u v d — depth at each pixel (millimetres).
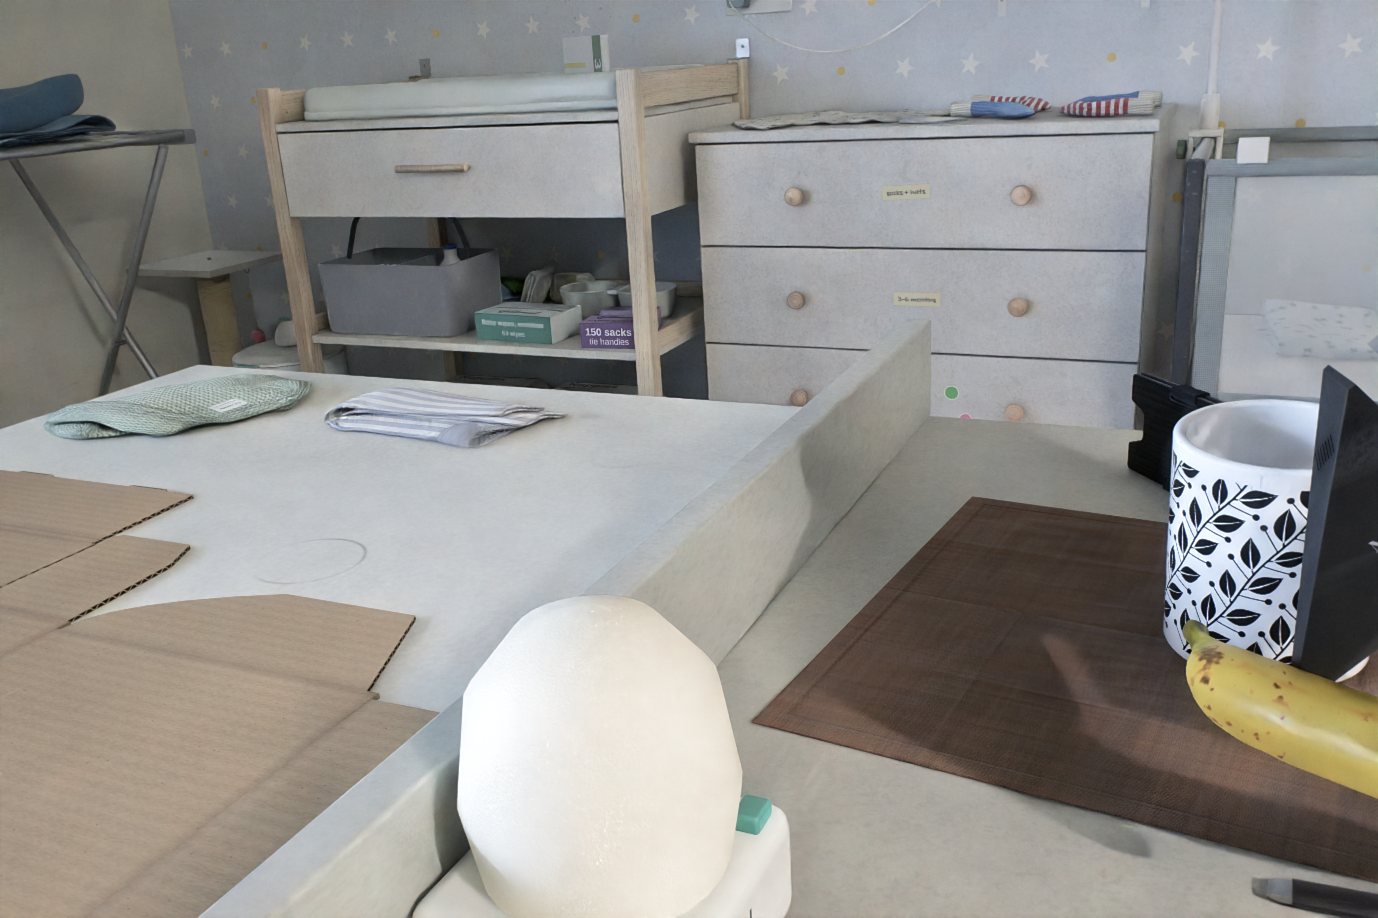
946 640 540
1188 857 393
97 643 584
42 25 2846
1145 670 505
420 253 2709
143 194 3145
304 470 828
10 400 2853
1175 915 368
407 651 564
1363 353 1767
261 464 846
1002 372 2140
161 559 681
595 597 338
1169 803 419
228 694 528
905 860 400
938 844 407
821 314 2247
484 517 723
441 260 2693
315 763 472
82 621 609
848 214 2165
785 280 2255
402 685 533
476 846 318
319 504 761
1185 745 451
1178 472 492
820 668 523
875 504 706
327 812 324
